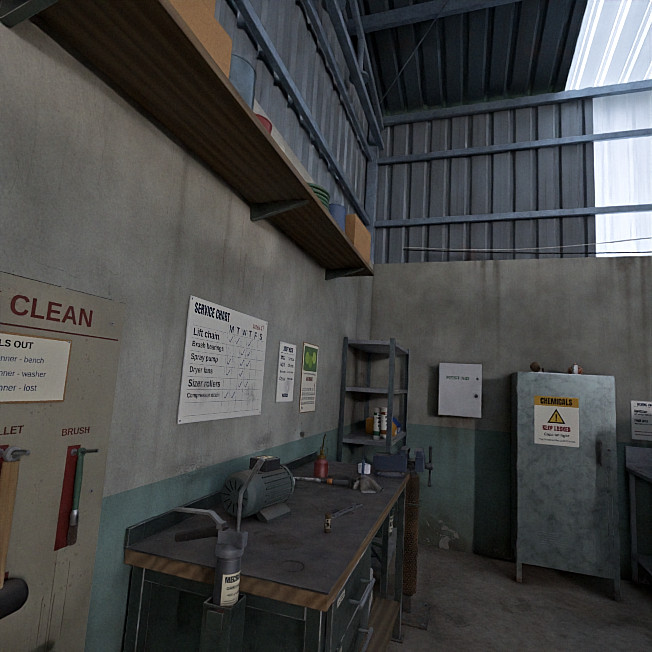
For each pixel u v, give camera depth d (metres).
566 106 4.046
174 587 1.127
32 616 0.889
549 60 3.826
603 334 3.569
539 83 4.053
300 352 2.427
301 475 2.185
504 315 3.832
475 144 4.268
